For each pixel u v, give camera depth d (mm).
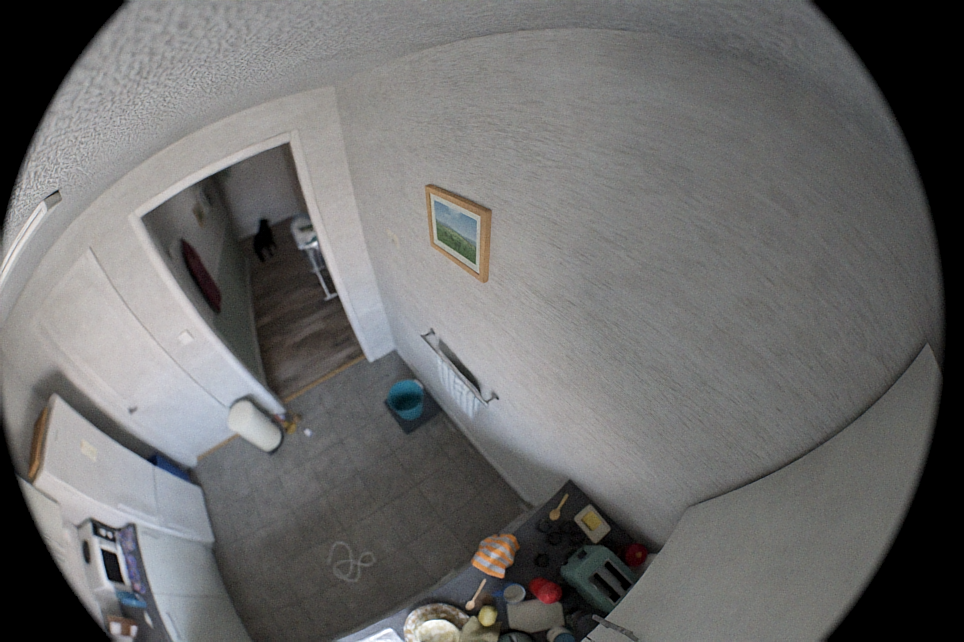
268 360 2546
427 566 1404
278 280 3535
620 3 127
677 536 433
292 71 425
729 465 392
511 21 266
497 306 882
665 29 149
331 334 2811
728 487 402
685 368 434
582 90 330
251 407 1670
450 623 601
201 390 1439
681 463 516
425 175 830
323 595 1157
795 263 198
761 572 133
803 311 206
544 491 1371
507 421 1289
